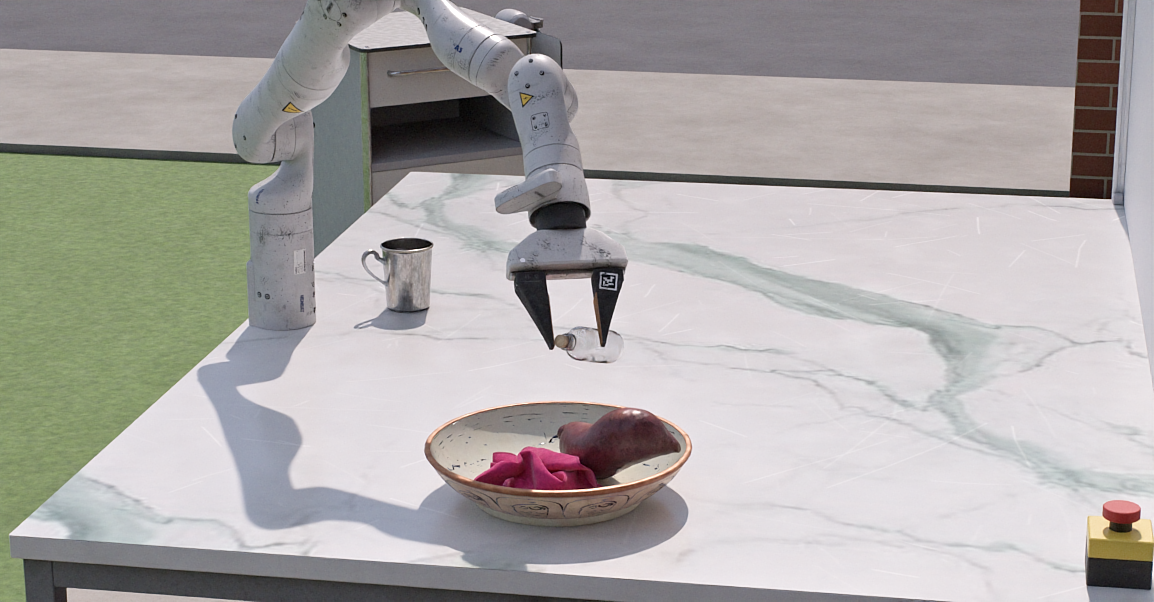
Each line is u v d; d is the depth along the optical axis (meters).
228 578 2.603
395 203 4.105
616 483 2.745
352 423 2.987
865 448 2.891
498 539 2.610
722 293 3.553
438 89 5.407
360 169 5.416
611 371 3.188
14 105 9.155
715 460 2.851
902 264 3.708
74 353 6.175
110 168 8.245
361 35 5.444
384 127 5.760
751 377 3.161
